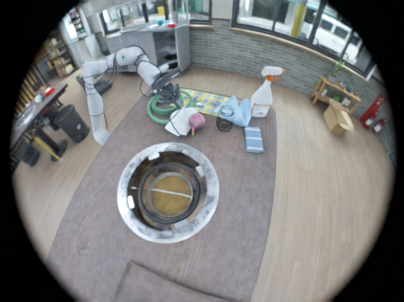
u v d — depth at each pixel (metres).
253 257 0.374
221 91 2.007
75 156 1.403
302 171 1.316
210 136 0.628
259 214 0.450
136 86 2.145
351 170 1.296
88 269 0.316
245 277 0.339
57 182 1.200
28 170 1.250
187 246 0.398
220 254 0.384
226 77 2.248
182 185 0.624
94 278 0.302
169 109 0.674
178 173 0.626
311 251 0.886
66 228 0.383
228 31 1.776
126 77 2.369
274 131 0.650
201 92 0.802
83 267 0.316
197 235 0.418
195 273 0.351
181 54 1.919
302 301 0.648
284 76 2.070
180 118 0.613
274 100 1.939
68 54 2.695
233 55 2.102
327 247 0.876
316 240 0.932
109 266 0.338
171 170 0.667
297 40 1.531
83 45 2.060
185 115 0.608
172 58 2.019
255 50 1.900
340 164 1.349
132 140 0.618
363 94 1.510
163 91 0.542
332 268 0.755
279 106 1.867
